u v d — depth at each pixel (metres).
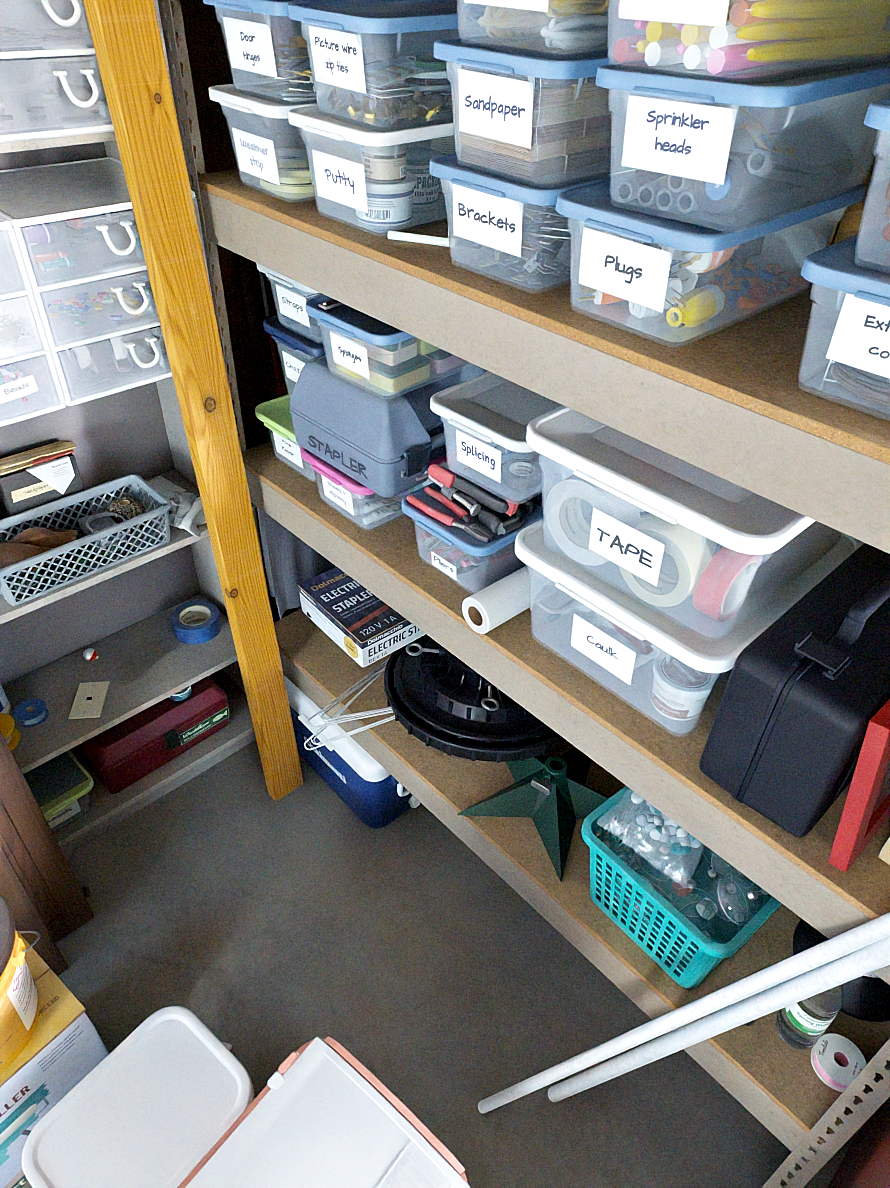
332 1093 1.082
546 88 0.899
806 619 1.003
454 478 1.325
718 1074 1.354
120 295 1.367
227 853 2.019
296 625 2.065
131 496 1.804
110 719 1.890
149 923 1.876
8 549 1.612
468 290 1.017
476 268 1.054
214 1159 1.030
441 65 1.096
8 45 1.134
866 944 0.957
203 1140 1.281
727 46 0.710
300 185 1.269
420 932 1.876
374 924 1.887
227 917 1.892
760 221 0.829
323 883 1.964
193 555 2.167
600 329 0.921
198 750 2.170
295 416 1.483
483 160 0.974
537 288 0.999
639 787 1.185
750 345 0.896
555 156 0.951
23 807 1.689
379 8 1.091
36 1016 1.390
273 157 1.249
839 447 0.754
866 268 0.732
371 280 1.147
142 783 2.083
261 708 1.947
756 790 1.022
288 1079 1.100
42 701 1.894
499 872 1.634
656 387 0.873
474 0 0.881
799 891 1.036
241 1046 1.680
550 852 1.566
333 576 1.956
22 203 1.292
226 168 1.760
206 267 1.455
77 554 1.616
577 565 1.158
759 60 0.745
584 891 1.519
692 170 0.786
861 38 0.819
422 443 1.379
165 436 1.941
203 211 1.400
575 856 1.575
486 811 1.631
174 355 1.431
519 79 0.893
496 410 1.221
